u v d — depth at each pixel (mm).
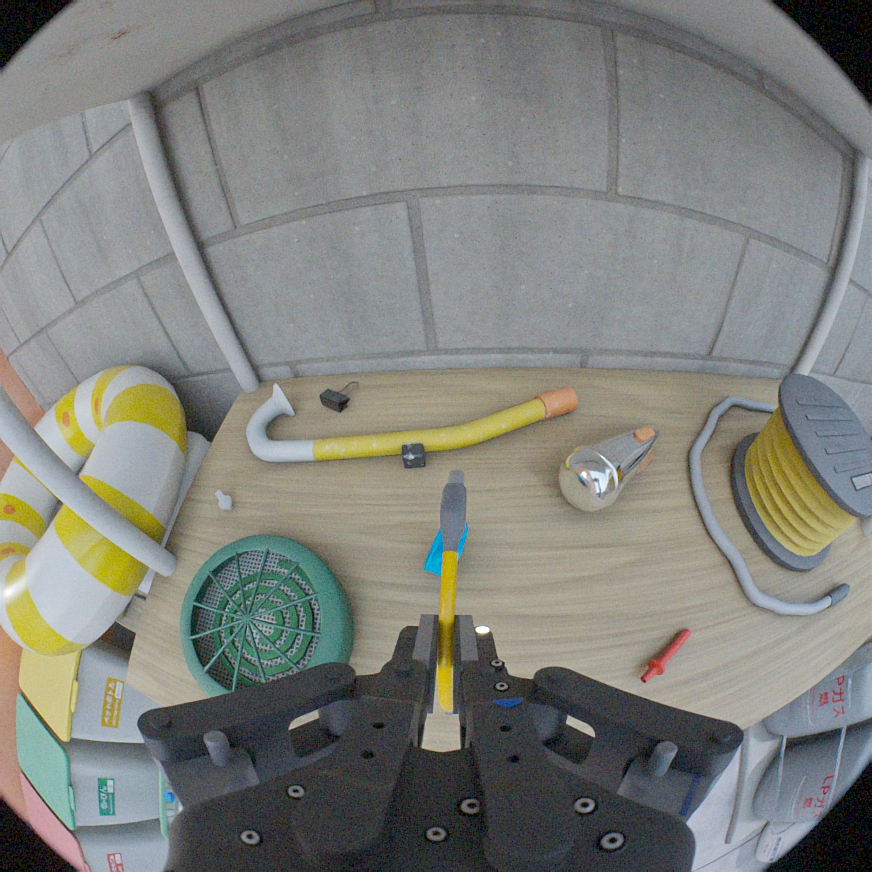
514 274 343
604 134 210
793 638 148
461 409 394
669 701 164
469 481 330
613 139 214
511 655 220
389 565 283
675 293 321
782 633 158
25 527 273
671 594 223
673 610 214
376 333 418
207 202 283
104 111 149
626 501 290
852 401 344
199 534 318
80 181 213
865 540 156
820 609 142
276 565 280
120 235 294
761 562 212
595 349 407
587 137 217
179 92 173
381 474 348
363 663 228
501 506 308
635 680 185
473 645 95
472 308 381
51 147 146
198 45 112
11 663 286
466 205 291
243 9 84
